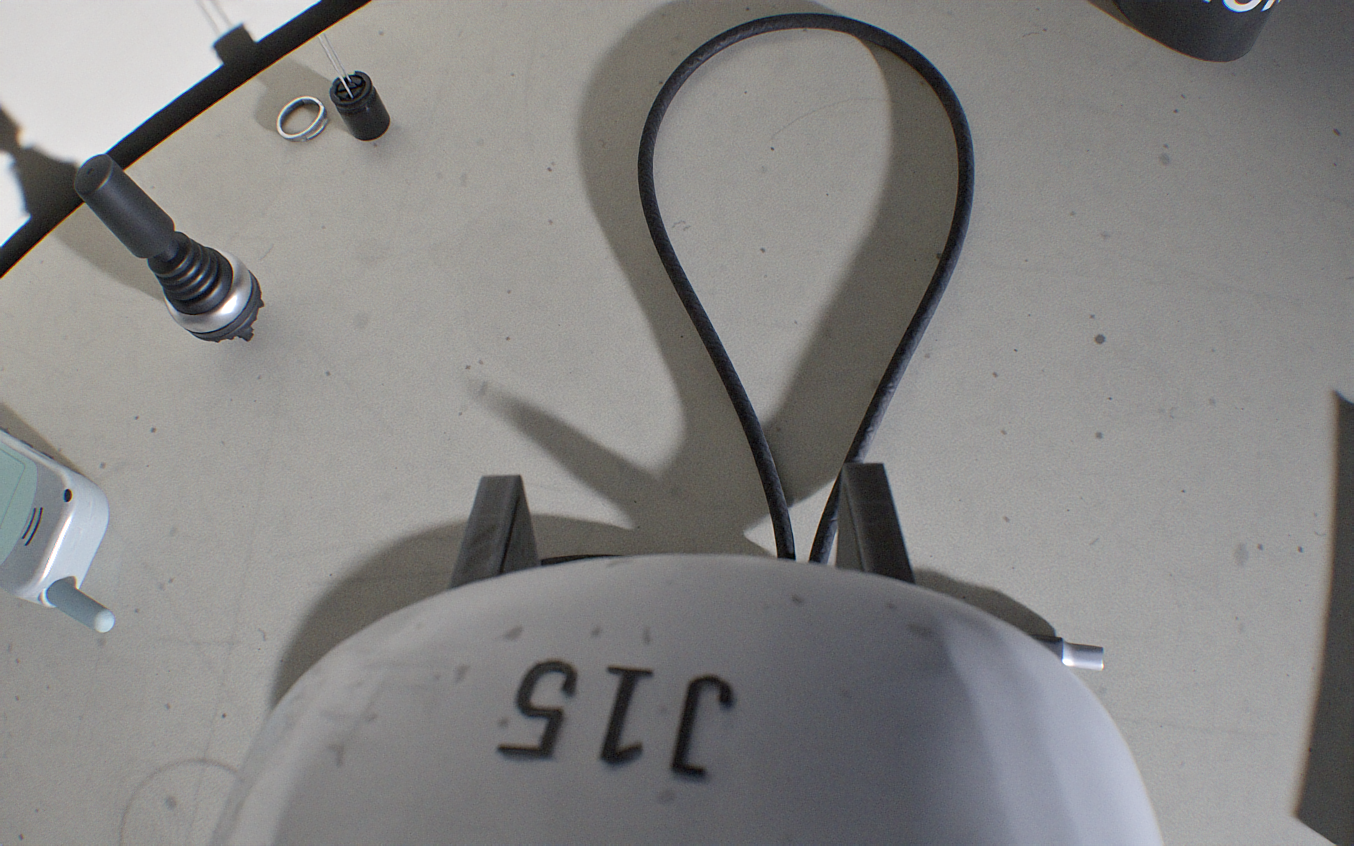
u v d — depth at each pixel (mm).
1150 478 276
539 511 287
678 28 347
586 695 54
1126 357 289
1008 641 64
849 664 56
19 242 357
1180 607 262
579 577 64
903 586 66
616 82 341
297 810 55
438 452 297
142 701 277
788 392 294
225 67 369
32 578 269
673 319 306
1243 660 255
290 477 298
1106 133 318
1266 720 248
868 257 308
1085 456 280
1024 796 51
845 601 61
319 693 64
